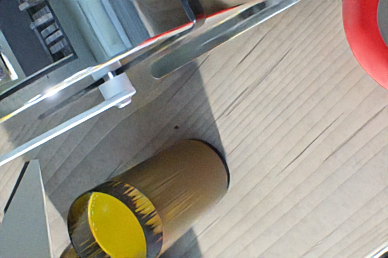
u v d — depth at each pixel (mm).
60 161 759
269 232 666
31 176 261
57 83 389
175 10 434
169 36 426
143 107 690
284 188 646
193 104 664
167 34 421
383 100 581
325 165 621
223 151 664
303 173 633
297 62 606
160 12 423
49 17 479
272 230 664
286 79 615
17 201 246
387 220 610
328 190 627
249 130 645
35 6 501
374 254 627
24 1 495
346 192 619
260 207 663
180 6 439
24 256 216
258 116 637
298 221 649
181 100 669
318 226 641
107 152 726
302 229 650
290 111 622
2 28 477
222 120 655
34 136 765
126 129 707
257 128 641
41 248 219
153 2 421
